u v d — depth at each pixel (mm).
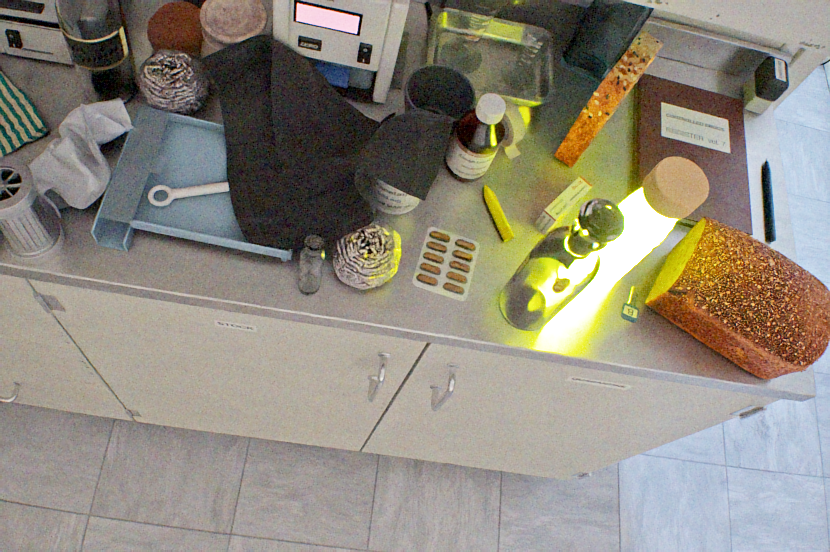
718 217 932
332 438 1430
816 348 784
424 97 919
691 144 977
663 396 960
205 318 856
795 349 782
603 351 837
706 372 852
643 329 860
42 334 982
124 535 1471
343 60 852
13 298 860
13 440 1503
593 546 1654
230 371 1056
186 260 782
